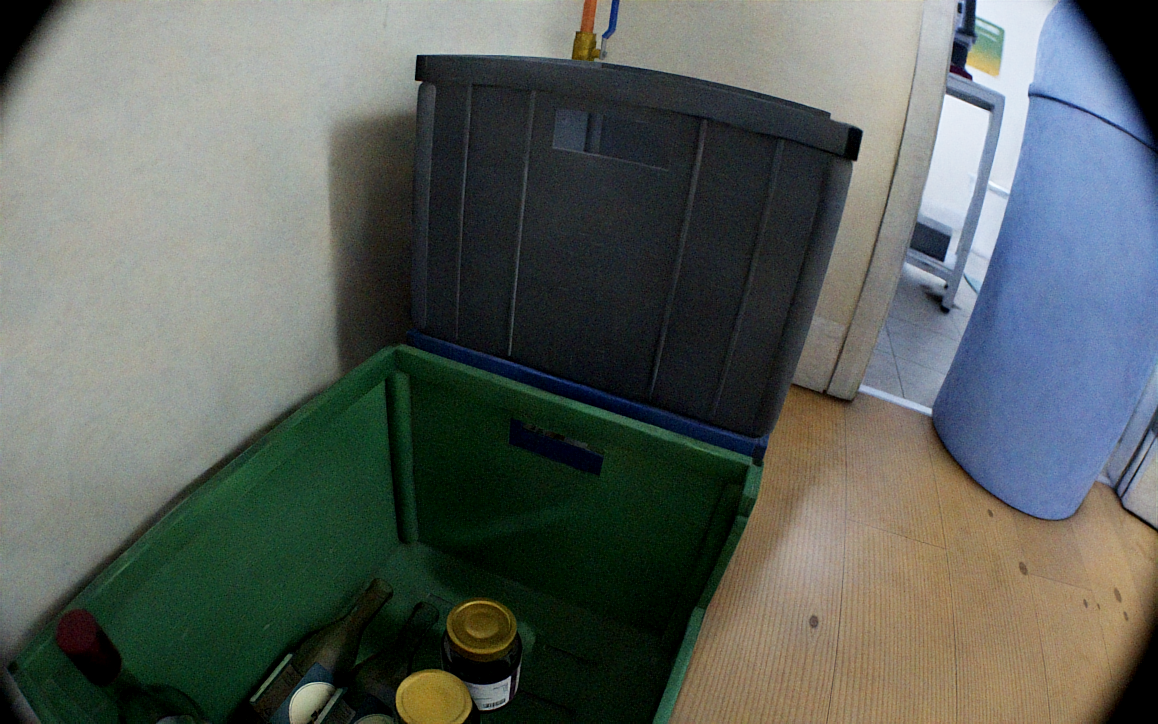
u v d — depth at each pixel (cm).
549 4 78.0
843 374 107.0
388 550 64.4
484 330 52.8
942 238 163.9
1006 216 82.7
